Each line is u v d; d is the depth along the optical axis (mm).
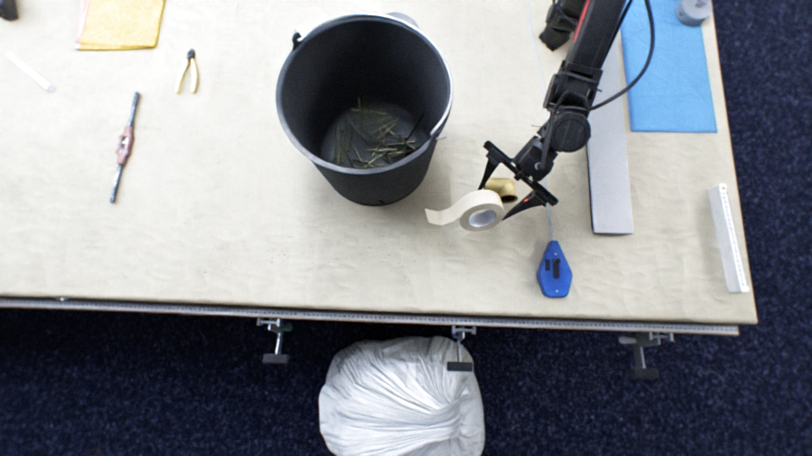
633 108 960
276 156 943
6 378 1632
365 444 980
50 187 931
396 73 840
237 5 1033
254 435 1579
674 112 957
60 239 904
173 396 1612
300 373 1628
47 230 909
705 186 919
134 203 921
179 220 911
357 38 756
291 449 1567
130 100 977
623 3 615
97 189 929
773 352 1633
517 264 884
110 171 938
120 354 1648
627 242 893
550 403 1597
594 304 864
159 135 957
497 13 1023
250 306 924
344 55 789
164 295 875
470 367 965
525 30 1012
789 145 1825
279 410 1598
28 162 944
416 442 941
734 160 1812
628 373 1619
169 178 933
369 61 819
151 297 875
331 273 883
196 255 893
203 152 947
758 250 1723
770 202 1768
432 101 812
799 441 1562
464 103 969
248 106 971
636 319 863
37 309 1690
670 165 931
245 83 985
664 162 933
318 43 728
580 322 911
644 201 913
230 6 1033
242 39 1011
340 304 869
